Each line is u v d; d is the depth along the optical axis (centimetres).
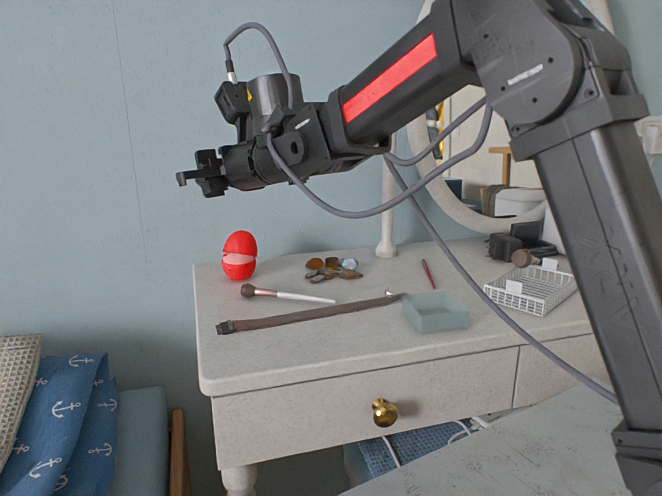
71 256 88.2
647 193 29.1
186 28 82.9
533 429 49.5
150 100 84.5
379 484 42.5
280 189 95.9
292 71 90.0
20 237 84.9
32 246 85.8
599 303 29.8
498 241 95.1
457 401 68.0
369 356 60.9
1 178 81.4
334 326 68.2
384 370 62.7
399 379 63.8
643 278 27.7
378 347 62.6
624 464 29.9
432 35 35.1
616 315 29.1
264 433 60.1
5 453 62.7
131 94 83.4
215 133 89.2
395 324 68.8
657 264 27.5
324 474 120.5
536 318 70.7
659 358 27.9
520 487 42.3
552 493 41.7
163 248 92.6
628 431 29.7
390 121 41.6
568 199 30.0
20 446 65.4
